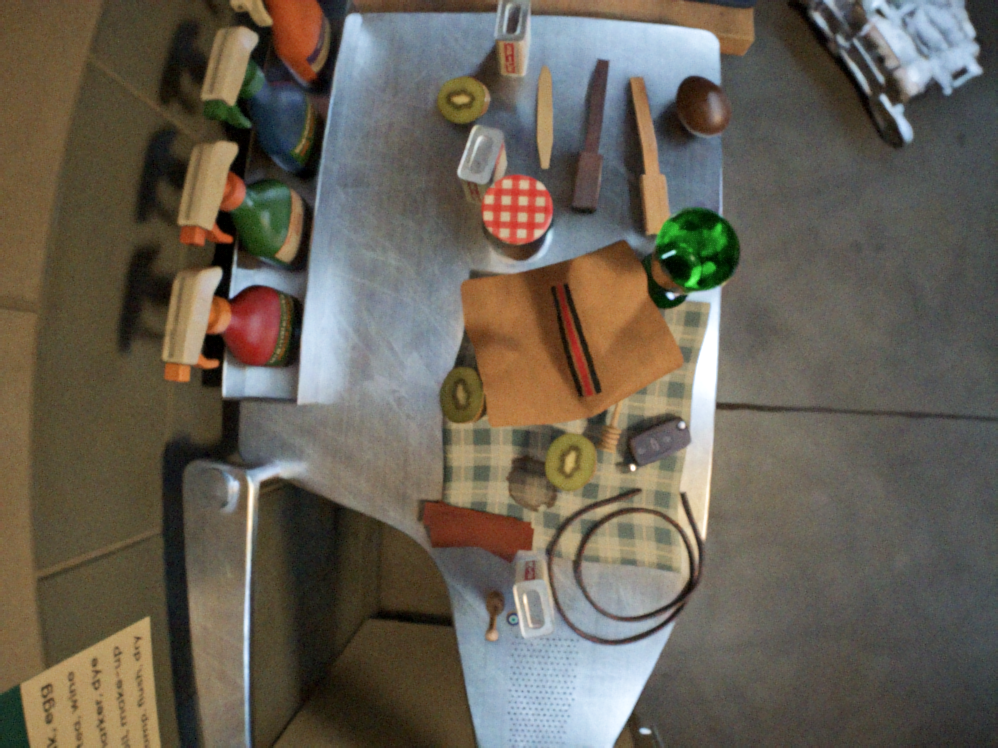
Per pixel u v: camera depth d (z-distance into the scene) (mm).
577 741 667
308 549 1030
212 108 464
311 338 652
